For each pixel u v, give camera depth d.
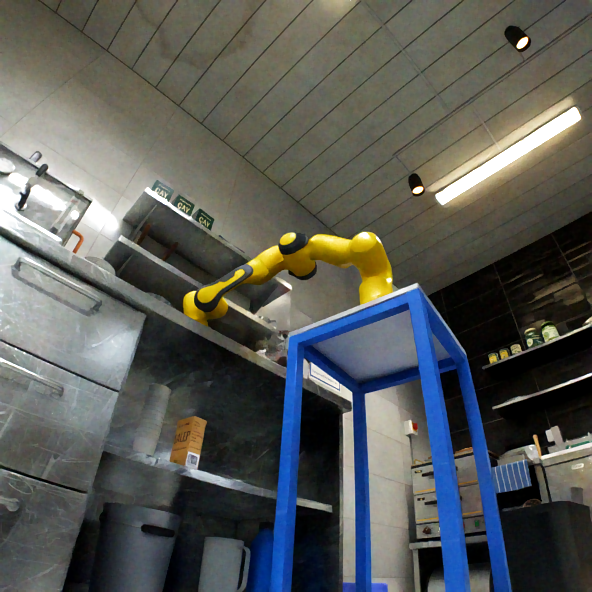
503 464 2.011
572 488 1.307
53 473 0.665
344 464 2.104
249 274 1.473
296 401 0.941
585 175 2.690
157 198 1.687
